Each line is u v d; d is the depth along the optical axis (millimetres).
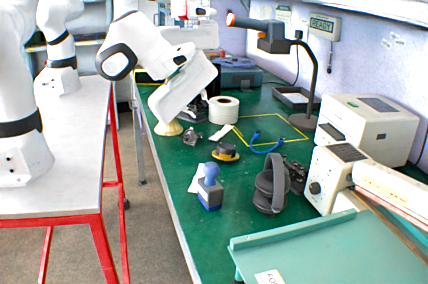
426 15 444
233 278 439
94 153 738
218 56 1400
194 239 513
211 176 556
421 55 681
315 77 890
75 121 906
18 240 1436
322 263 370
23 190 583
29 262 1315
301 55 1259
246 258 381
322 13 1070
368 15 845
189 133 802
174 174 690
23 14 523
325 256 381
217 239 515
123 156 2306
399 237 403
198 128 910
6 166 590
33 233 1503
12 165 592
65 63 1099
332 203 536
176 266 1405
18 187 590
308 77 1235
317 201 569
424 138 712
